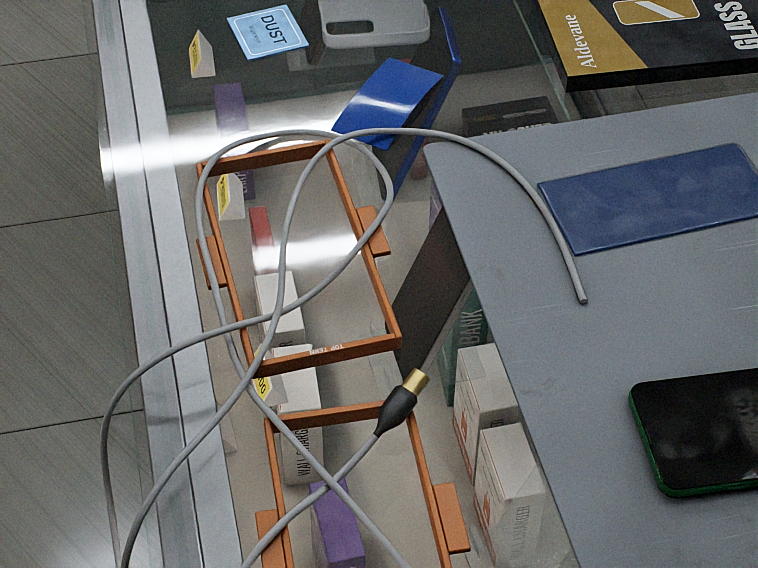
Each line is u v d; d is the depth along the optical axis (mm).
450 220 840
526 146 885
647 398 739
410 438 733
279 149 870
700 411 734
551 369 764
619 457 724
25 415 1916
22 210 2184
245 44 956
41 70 2415
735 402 738
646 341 777
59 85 2388
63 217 2176
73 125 2319
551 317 789
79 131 2309
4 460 1865
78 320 2032
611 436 733
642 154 880
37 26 2498
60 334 2014
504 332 781
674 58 928
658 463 711
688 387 744
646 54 931
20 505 1818
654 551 687
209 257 802
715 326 785
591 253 822
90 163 2257
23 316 2037
